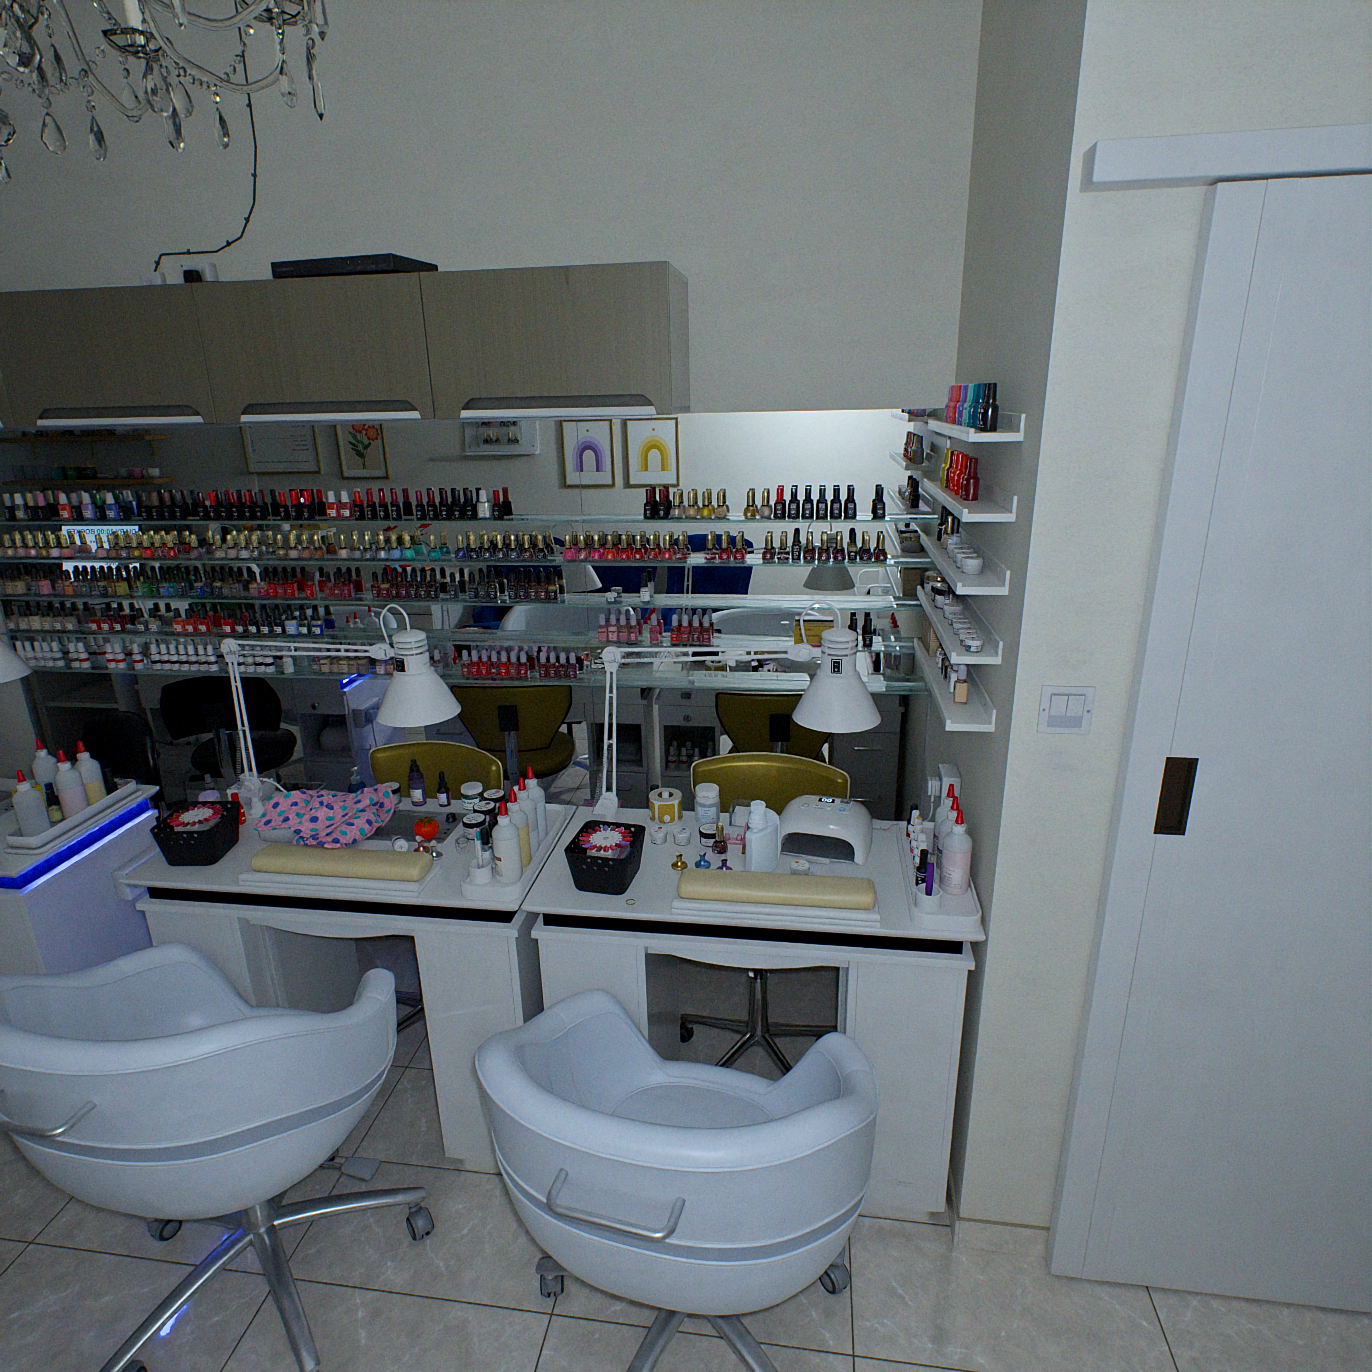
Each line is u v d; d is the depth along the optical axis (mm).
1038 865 1570
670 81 2096
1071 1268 1787
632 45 2084
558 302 1982
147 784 2586
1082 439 1336
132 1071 1261
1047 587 1414
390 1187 2046
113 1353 1700
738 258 2197
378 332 2063
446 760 2441
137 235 2402
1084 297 1275
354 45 2172
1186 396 1250
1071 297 1278
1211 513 1295
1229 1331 1692
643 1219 1199
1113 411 1317
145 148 2325
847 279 2175
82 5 2236
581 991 1839
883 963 1708
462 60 2147
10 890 1996
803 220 2148
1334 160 1125
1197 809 1441
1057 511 1374
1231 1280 1737
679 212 2184
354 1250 1895
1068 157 1236
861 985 1732
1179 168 1152
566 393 2044
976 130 1993
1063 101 1269
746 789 2333
